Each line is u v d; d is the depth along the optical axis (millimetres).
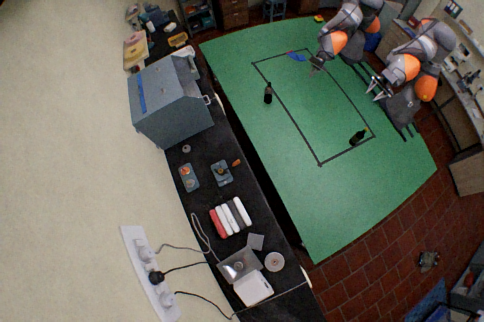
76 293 176
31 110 168
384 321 1455
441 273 1525
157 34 1318
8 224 90
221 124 1074
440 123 1993
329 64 1272
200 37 2305
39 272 121
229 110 1992
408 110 1012
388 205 1036
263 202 978
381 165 1093
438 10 934
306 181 1075
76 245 232
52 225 189
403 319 1434
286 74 1242
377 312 1493
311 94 1203
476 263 1291
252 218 962
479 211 1669
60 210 222
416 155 1108
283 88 1213
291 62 1270
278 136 1135
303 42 1330
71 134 307
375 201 1044
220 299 795
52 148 233
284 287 882
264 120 1159
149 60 1230
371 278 1591
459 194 1668
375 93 1198
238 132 1932
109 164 458
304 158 1104
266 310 854
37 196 170
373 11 660
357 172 1084
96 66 471
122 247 375
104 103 506
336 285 1594
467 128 1512
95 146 407
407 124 1134
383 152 1112
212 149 1042
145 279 387
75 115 332
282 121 1156
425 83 727
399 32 1522
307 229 1018
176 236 727
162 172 892
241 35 1353
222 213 919
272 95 1153
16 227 105
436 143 1916
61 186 242
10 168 112
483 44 611
